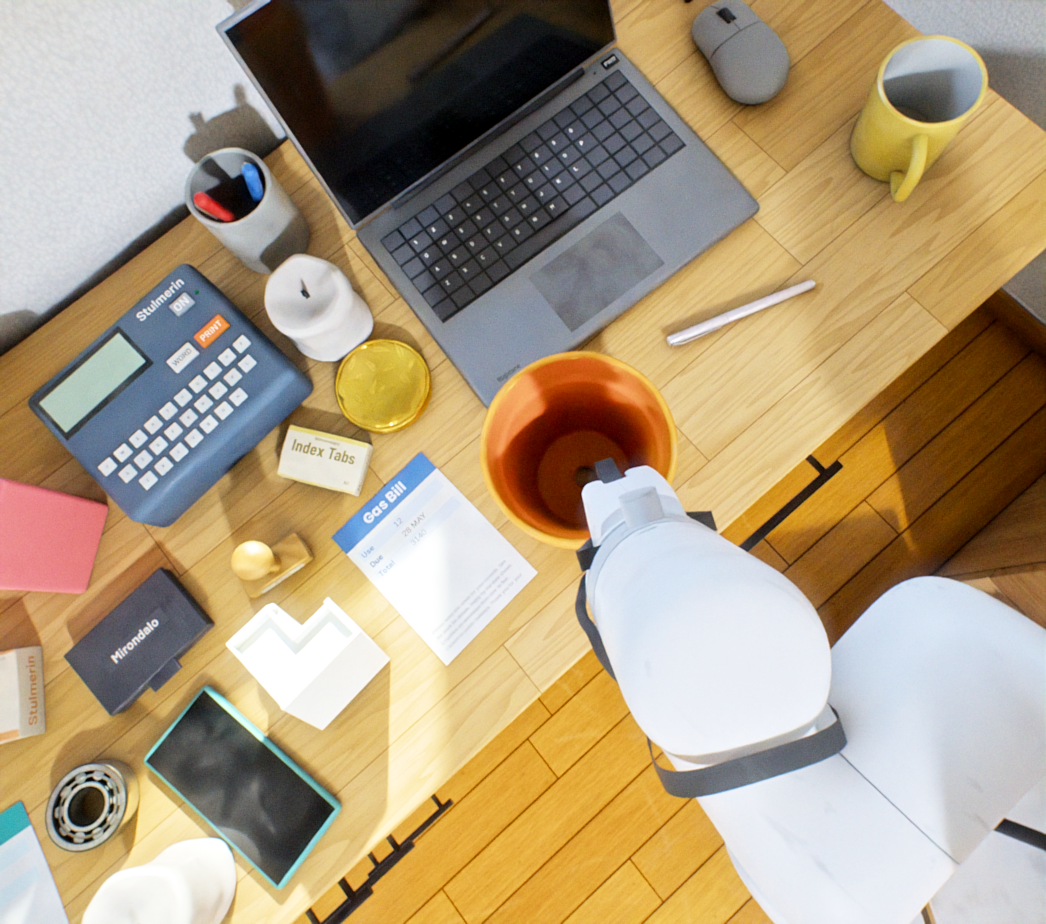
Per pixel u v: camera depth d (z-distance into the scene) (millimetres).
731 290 731
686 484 694
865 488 1372
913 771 278
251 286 767
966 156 743
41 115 633
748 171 756
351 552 701
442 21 659
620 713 1320
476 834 1295
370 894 735
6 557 616
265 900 645
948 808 277
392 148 713
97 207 728
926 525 1352
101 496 731
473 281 736
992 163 739
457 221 750
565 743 1316
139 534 720
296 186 788
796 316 721
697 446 701
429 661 676
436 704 668
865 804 279
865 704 291
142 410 686
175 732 670
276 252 735
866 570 1342
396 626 685
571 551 688
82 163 685
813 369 709
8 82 602
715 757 278
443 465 714
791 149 758
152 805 668
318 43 616
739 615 275
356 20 620
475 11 670
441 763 658
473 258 742
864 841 277
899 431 1390
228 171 719
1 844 670
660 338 726
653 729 280
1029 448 1368
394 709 670
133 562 715
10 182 658
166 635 680
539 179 754
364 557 700
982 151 743
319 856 649
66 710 690
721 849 1265
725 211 734
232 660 689
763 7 794
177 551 714
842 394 702
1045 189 730
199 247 780
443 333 727
